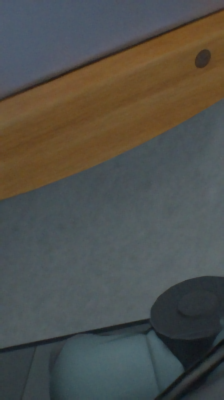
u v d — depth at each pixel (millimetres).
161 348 197
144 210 478
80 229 464
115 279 493
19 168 405
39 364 1794
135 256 491
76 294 485
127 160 456
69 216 457
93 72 406
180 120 433
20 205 439
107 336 201
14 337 479
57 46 397
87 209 460
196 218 498
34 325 482
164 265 505
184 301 202
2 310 466
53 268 469
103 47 407
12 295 465
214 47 424
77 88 402
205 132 471
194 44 418
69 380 198
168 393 148
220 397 145
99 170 451
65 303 484
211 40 421
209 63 426
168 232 494
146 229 485
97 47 406
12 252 451
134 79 412
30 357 1773
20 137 398
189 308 200
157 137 458
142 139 428
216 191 495
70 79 403
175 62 418
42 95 399
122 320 511
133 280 499
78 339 203
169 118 430
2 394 1787
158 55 413
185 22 421
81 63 406
